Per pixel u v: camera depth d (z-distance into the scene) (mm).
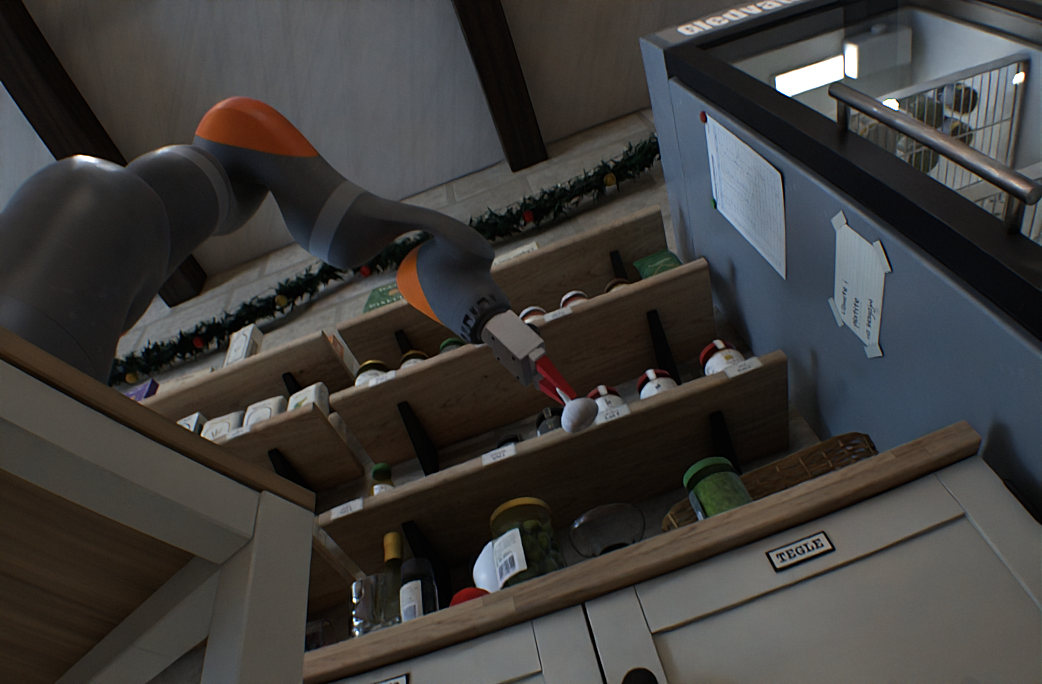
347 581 1199
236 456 350
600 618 616
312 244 957
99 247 509
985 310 590
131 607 400
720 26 1258
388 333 1587
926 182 664
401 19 2244
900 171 693
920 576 551
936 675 486
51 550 353
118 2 2003
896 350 789
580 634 610
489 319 939
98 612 398
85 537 351
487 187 2506
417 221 947
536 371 929
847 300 873
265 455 1394
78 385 292
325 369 1619
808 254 948
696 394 1052
